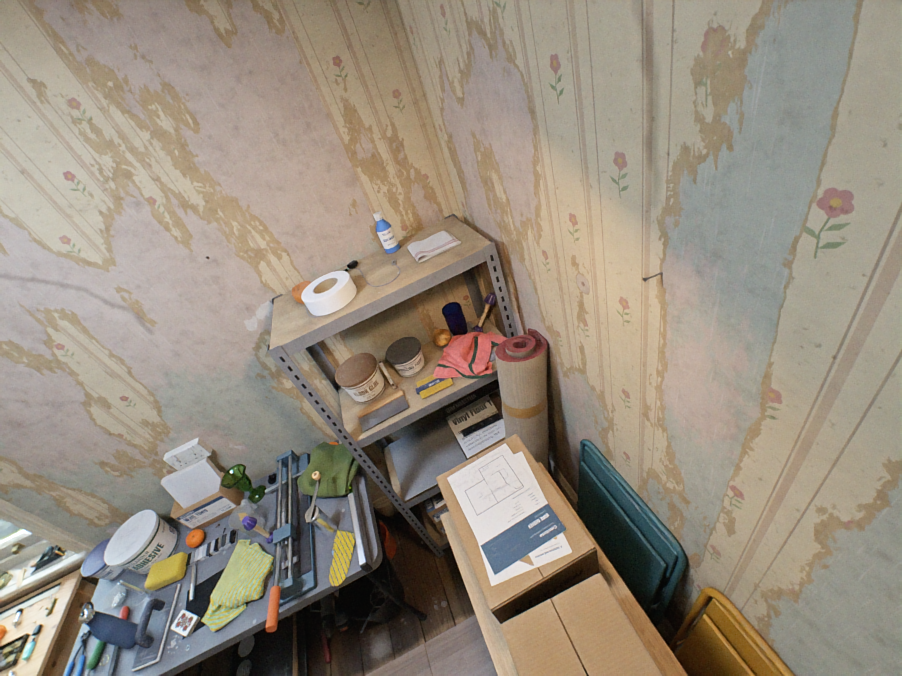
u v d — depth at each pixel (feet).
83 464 4.561
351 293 3.555
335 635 5.814
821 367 1.282
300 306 3.823
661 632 4.499
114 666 3.961
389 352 4.789
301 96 3.439
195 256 3.820
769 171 1.155
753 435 1.732
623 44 1.429
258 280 4.152
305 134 3.602
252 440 5.224
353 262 4.115
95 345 3.925
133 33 2.867
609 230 2.048
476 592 3.610
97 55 2.861
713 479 2.192
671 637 4.267
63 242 3.389
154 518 4.841
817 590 1.778
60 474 4.526
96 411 4.284
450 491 3.624
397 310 4.935
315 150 3.699
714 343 1.705
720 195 1.348
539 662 2.499
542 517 3.158
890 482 1.226
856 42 0.843
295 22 3.159
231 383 4.676
